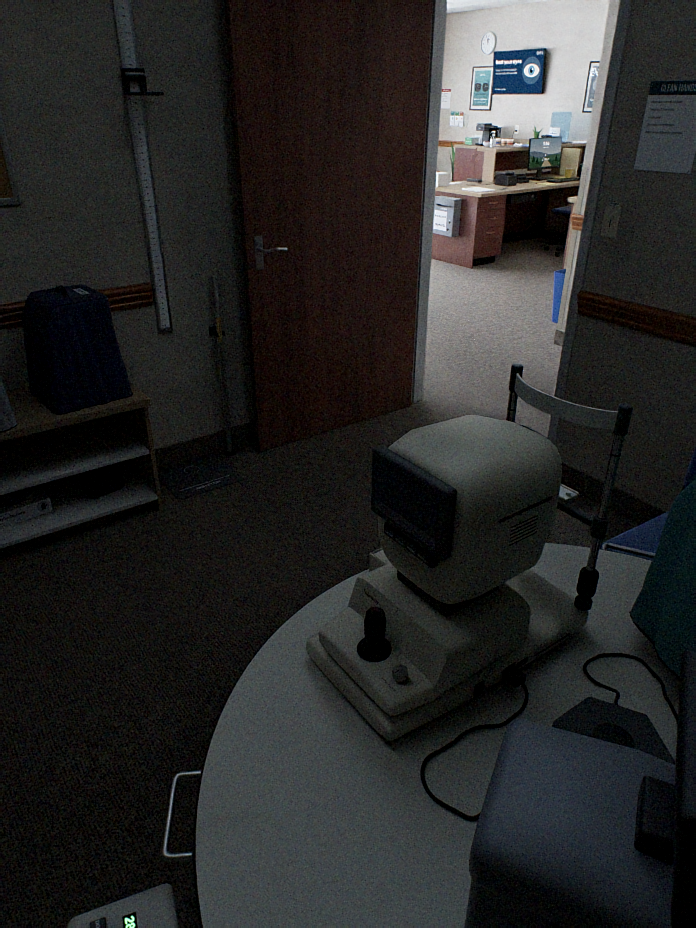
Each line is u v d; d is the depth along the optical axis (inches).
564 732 26.32
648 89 95.30
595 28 352.62
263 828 38.34
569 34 364.90
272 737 43.69
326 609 54.44
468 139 421.03
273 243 122.11
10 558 107.95
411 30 121.35
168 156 111.86
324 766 41.81
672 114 93.47
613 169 102.60
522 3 380.30
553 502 42.99
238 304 129.72
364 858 36.83
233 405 138.03
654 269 101.64
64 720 80.10
